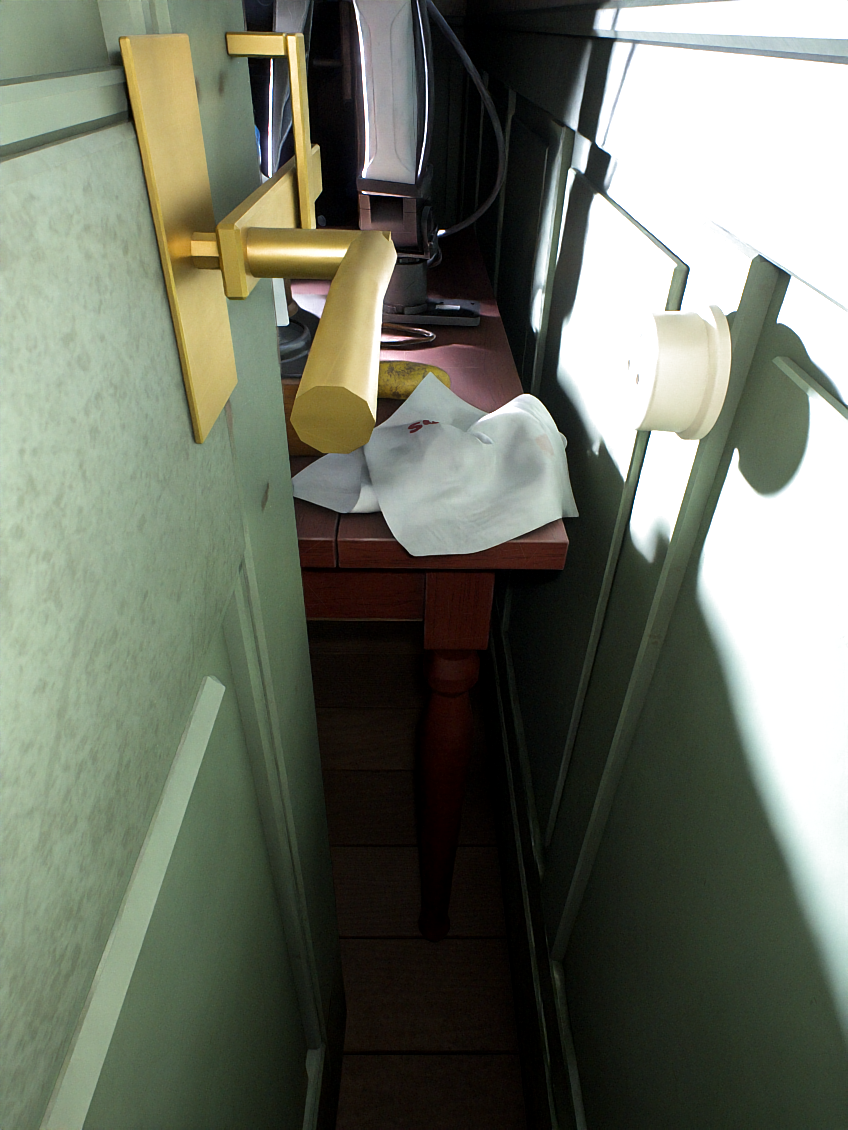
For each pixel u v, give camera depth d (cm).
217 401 27.4
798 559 30.4
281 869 49.9
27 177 14.8
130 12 20.9
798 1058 30.1
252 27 42.4
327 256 23.8
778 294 34.0
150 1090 25.3
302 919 56.7
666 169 45.2
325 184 579.1
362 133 126.0
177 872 27.5
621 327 56.0
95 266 18.0
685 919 42.2
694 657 41.3
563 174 78.8
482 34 162.1
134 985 23.6
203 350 25.6
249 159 32.1
